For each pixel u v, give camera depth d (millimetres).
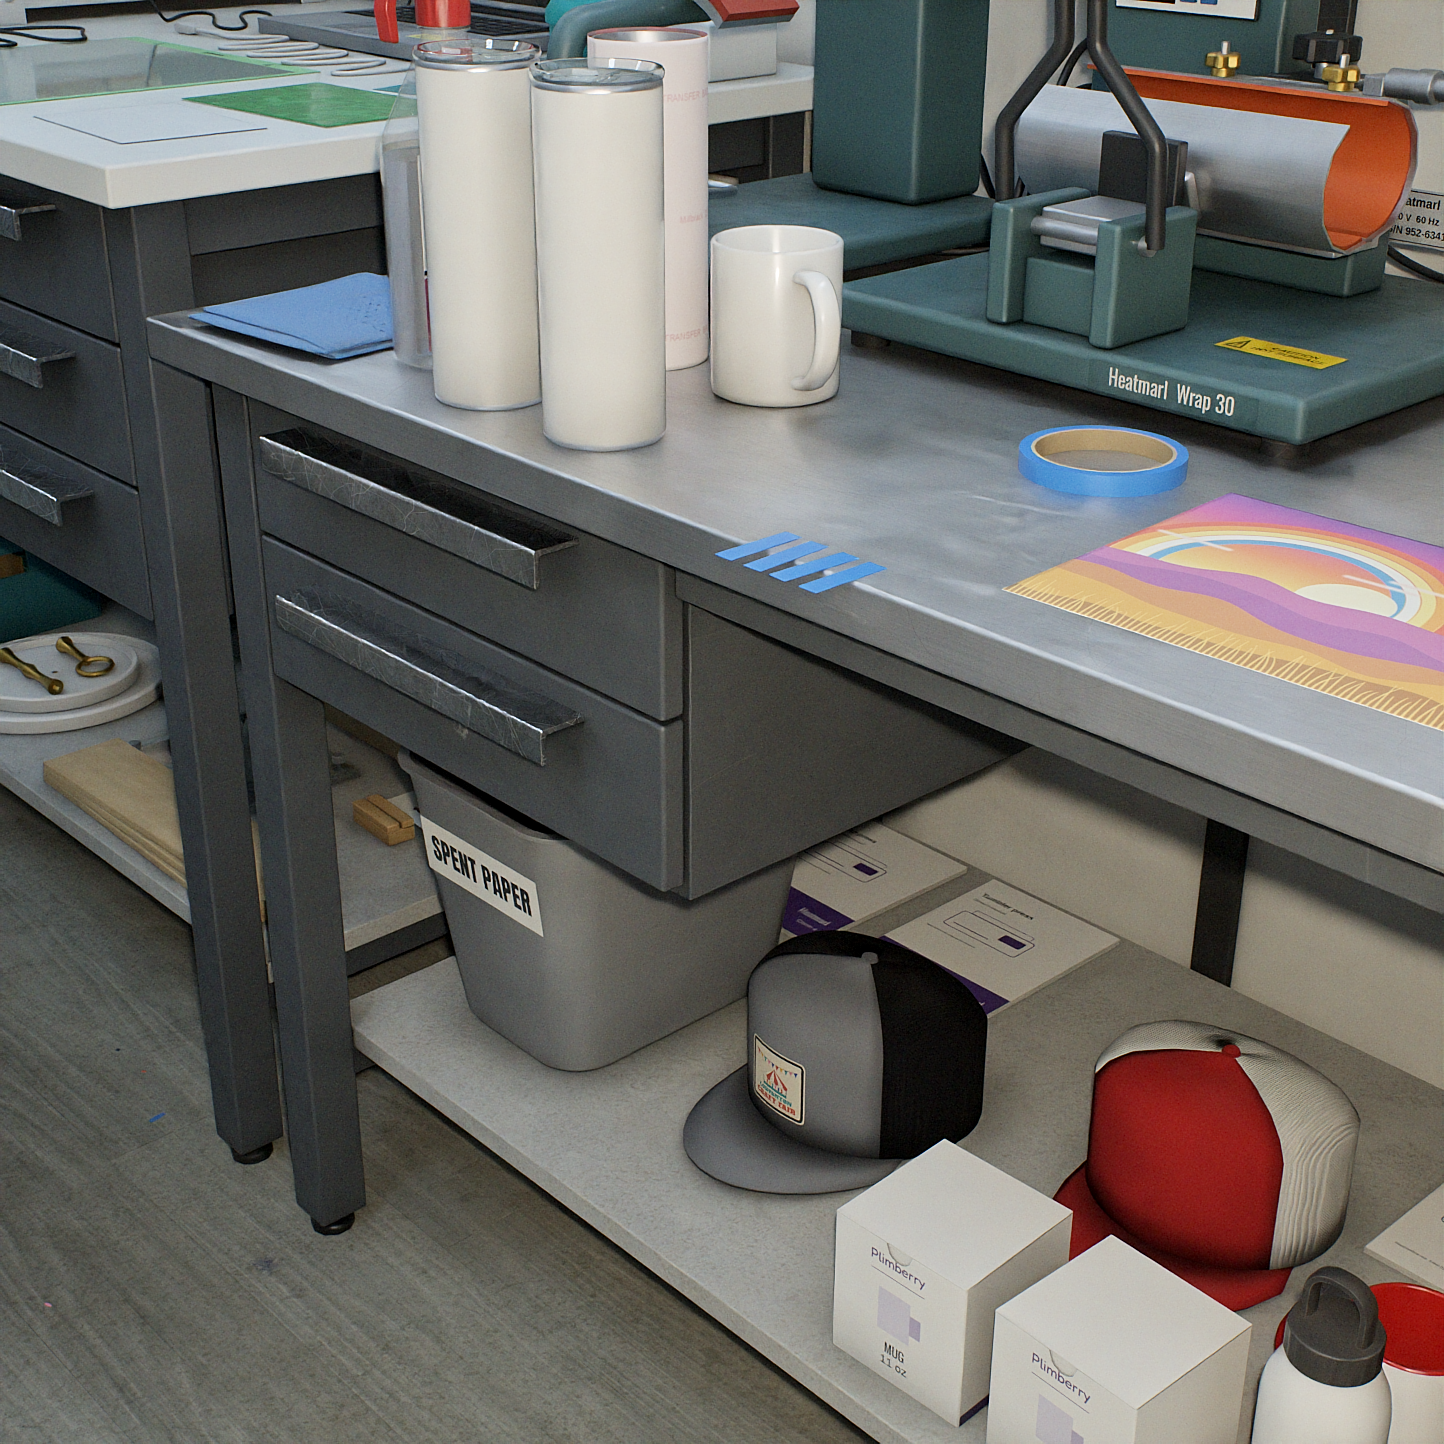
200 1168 1874
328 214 1624
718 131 1871
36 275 1650
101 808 2042
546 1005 1627
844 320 1391
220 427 1496
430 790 1626
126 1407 1604
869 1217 1331
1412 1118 1616
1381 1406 1105
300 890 1635
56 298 1635
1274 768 848
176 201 1524
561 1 1727
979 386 1318
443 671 1318
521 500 1190
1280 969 1853
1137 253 1230
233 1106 1840
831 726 1306
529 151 1211
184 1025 2084
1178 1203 1427
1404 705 874
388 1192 1843
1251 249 1402
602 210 1130
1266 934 1853
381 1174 1866
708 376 1337
